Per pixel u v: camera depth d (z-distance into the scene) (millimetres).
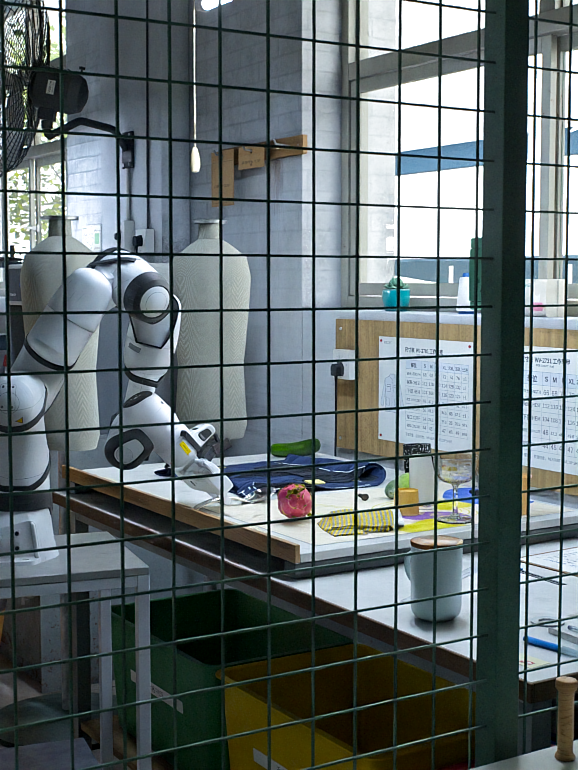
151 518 2973
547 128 3208
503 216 1521
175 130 4534
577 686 1547
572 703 1546
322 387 3884
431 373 3388
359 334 3674
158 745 3118
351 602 2199
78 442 3553
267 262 1371
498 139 1520
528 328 3054
